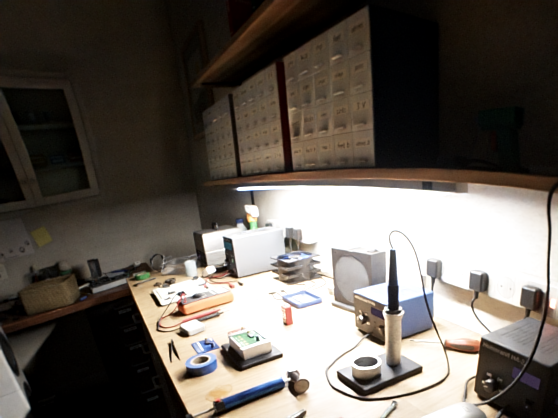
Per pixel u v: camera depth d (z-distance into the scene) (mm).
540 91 504
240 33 839
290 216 1355
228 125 1120
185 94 1931
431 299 799
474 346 727
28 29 1515
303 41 922
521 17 480
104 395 2349
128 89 1828
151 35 1771
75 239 2019
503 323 756
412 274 936
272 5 695
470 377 641
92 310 1747
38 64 1580
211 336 875
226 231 1463
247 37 857
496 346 542
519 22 485
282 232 1308
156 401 2155
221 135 1197
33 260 1922
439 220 799
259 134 965
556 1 438
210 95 1578
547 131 524
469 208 721
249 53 983
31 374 2156
